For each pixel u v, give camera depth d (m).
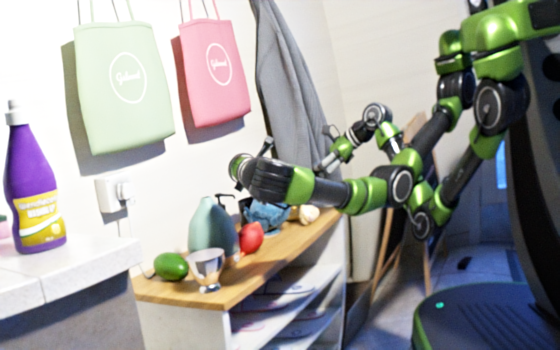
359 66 2.161
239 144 1.596
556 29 0.593
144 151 1.315
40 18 1.191
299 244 1.123
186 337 0.966
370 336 1.312
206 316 0.928
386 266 1.655
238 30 1.727
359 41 2.156
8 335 0.443
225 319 0.900
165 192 1.333
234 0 1.752
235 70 1.528
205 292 0.971
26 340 0.454
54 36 1.207
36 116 1.125
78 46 1.160
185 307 0.965
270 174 0.886
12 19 1.139
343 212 0.929
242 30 1.744
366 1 2.118
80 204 1.147
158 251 1.271
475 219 1.598
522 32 0.623
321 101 2.065
